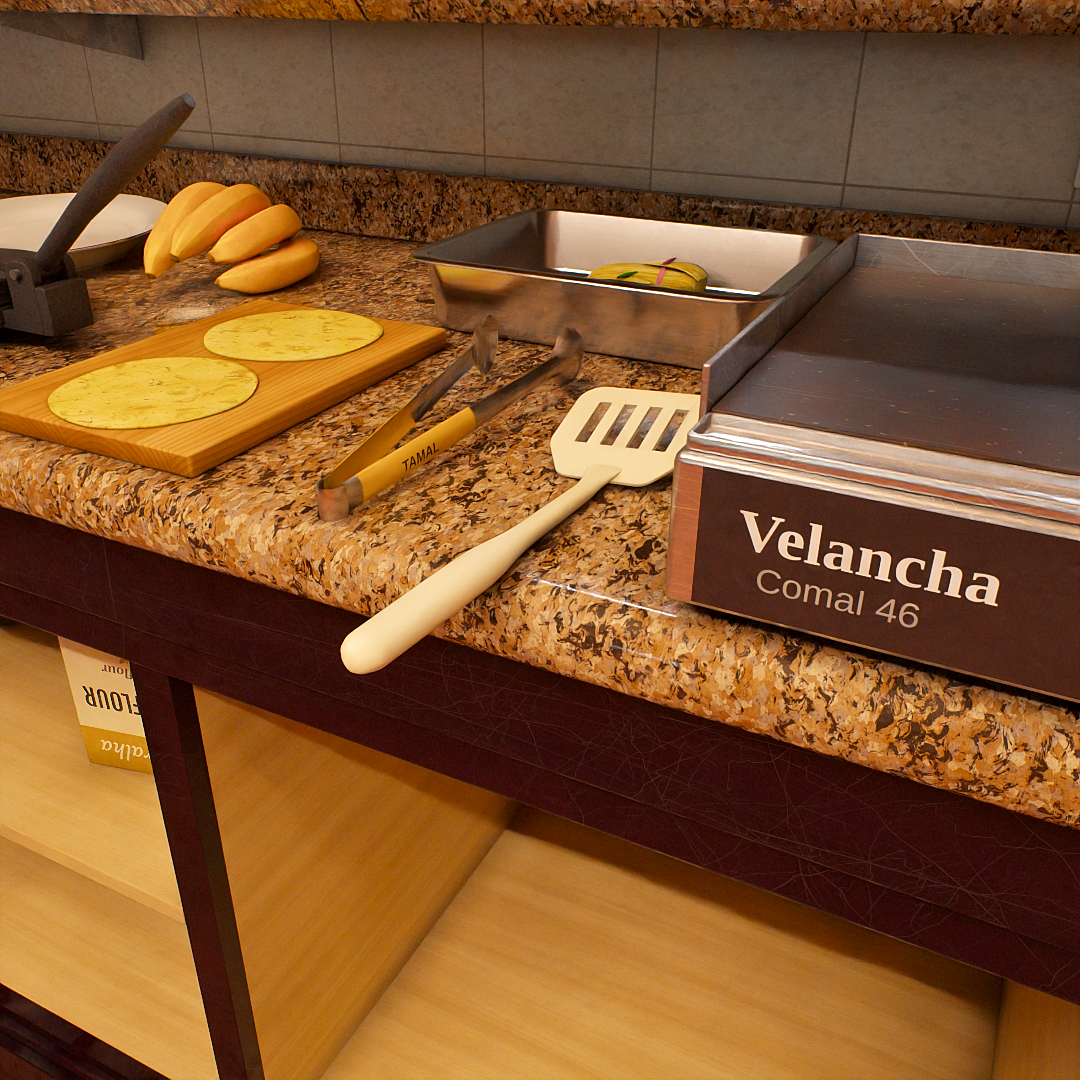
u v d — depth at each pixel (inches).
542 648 20.38
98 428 25.94
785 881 22.02
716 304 30.56
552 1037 45.88
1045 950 19.77
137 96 52.99
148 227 45.64
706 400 18.64
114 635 29.66
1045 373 20.65
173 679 30.38
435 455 25.42
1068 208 36.32
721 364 18.91
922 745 17.41
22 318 32.61
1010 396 19.47
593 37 41.28
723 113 40.24
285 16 34.61
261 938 37.61
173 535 24.15
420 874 48.56
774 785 20.42
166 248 38.63
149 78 52.16
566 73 42.38
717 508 17.92
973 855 19.01
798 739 18.55
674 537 18.60
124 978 48.49
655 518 23.15
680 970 49.04
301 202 49.96
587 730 22.10
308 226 50.37
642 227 40.29
